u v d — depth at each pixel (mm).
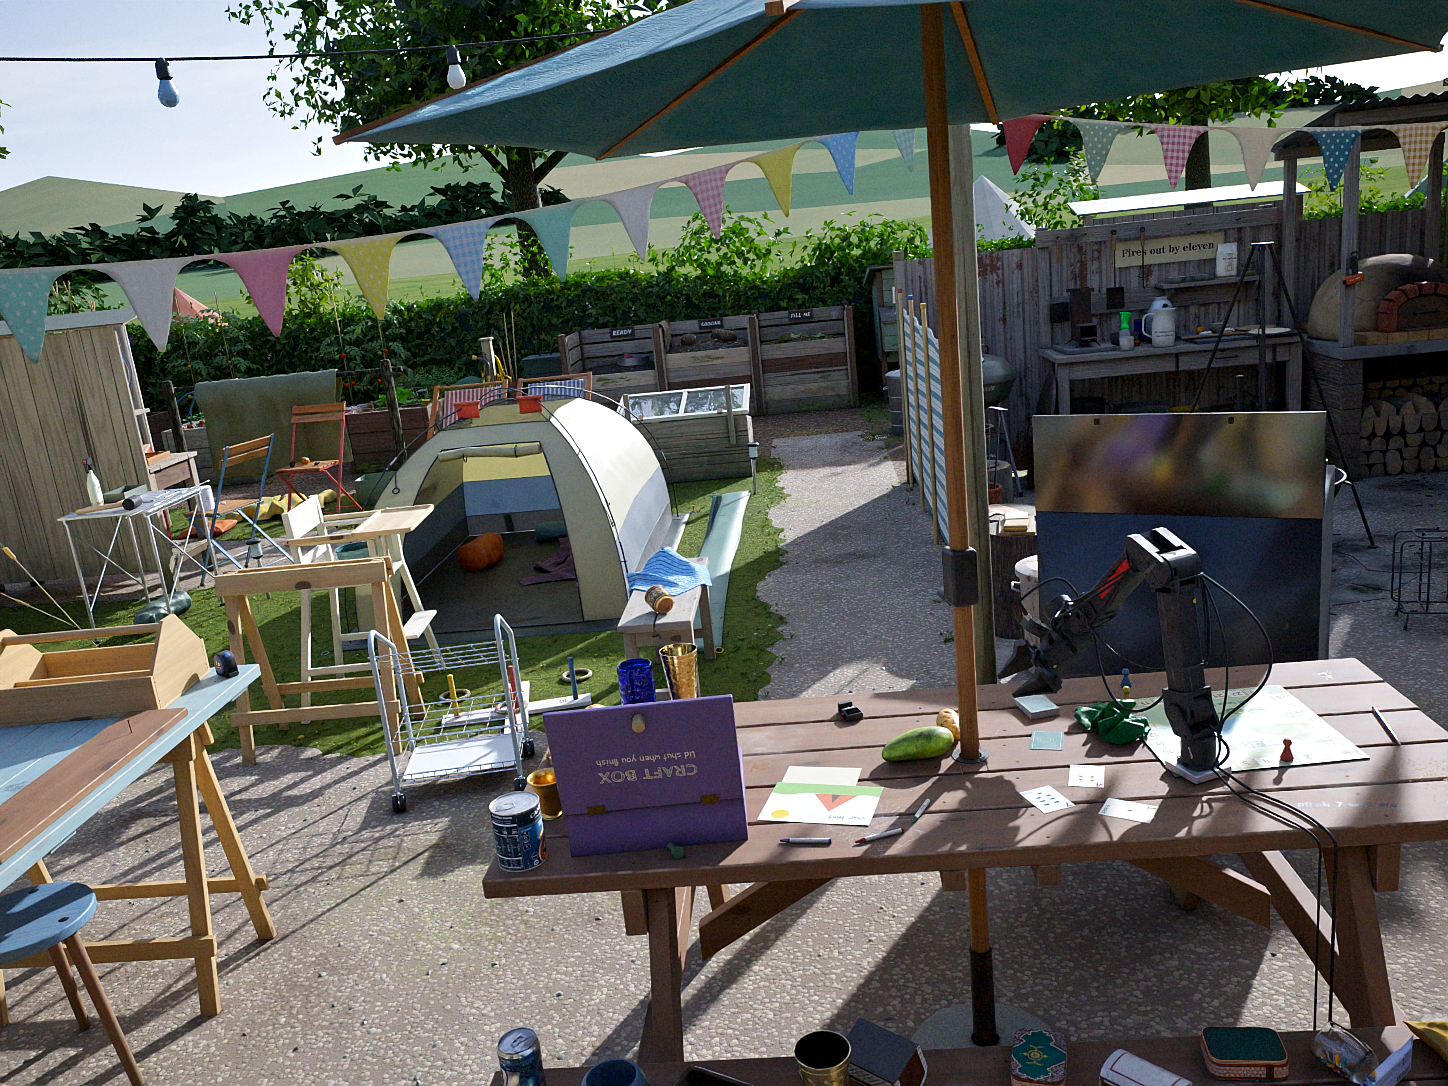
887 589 5834
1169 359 7189
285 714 4462
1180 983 2731
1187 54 2331
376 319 12646
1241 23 2184
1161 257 7552
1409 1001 2596
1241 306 7647
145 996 3095
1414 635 4598
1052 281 7643
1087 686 2602
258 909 3255
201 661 3202
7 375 6816
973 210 3758
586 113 2236
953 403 2132
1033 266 7624
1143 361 7200
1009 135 3755
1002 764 2281
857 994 2810
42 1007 3093
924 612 5443
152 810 4200
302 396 8824
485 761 4126
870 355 12486
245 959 3217
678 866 2032
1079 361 7174
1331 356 6883
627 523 6222
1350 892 1982
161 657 3002
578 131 2351
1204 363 7185
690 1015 2796
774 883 2407
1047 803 2114
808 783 2283
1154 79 2473
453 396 9206
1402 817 1952
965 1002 2742
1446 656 4374
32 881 3232
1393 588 5119
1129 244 7541
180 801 2957
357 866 3657
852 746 2426
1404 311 6706
